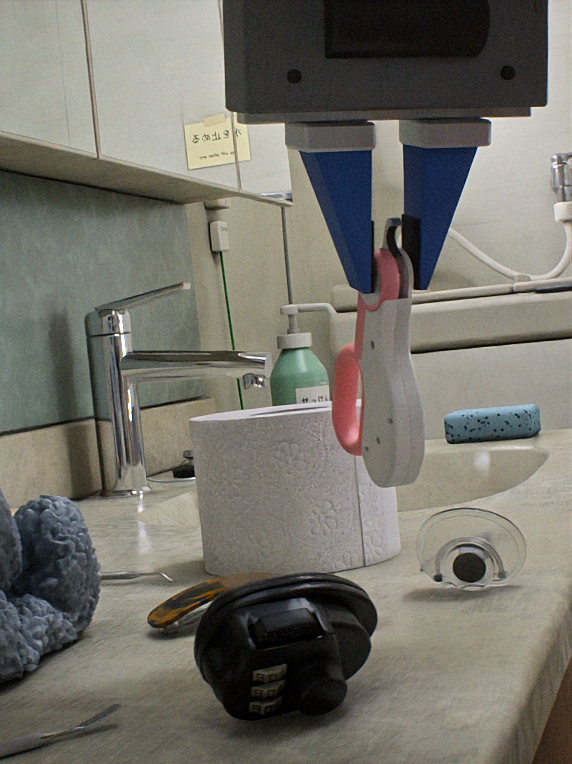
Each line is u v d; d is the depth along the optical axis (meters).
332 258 2.302
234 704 0.429
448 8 0.520
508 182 2.373
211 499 0.740
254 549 0.720
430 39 0.524
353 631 0.437
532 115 2.349
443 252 2.425
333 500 0.714
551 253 2.353
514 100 0.549
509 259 2.382
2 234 1.188
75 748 0.427
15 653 0.518
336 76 0.531
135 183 1.393
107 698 0.490
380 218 2.465
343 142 0.542
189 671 0.520
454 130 0.551
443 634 0.536
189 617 0.600
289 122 0.546
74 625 0.596
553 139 2.339
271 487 0.714
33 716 0.473
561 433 1.432
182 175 1.238
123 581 0.757
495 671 0.467
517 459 1.329
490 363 1.811
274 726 0.430
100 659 0.558
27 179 1.242
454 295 1.893
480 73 0.543
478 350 1.816
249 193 1.421
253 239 1.900
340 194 0.552
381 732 0.409
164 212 1.558
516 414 1.418
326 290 2.245
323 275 2.236
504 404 1.807
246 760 0.396
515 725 0.417
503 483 1.340
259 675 0.423
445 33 0.523
